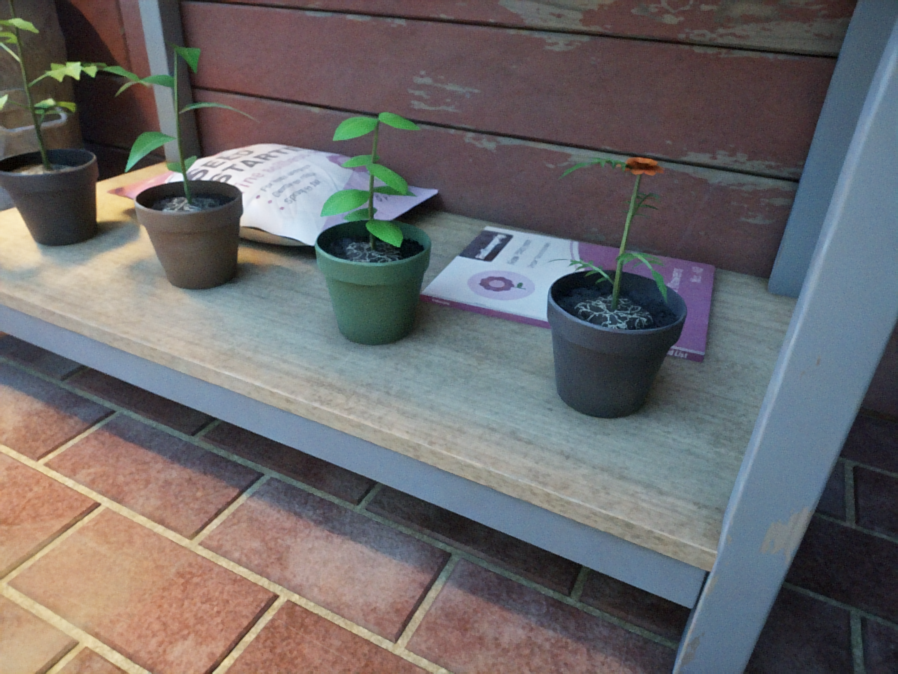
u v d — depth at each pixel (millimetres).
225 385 564
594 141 786
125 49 1065
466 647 500
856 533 613
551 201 843
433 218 891
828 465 348
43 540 573
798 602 544
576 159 805
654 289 533
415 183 924
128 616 513
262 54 947
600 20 725
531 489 455
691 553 416
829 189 656
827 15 632
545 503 454
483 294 681
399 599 535
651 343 466
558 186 830
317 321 636
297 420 546
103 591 531
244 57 964
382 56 863
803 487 360
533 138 820
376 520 611
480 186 880
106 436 696
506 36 779
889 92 267
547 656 496
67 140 1029
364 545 581
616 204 807
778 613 535
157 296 668
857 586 561
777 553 386
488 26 793
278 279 712
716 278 753
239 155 861
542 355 596
